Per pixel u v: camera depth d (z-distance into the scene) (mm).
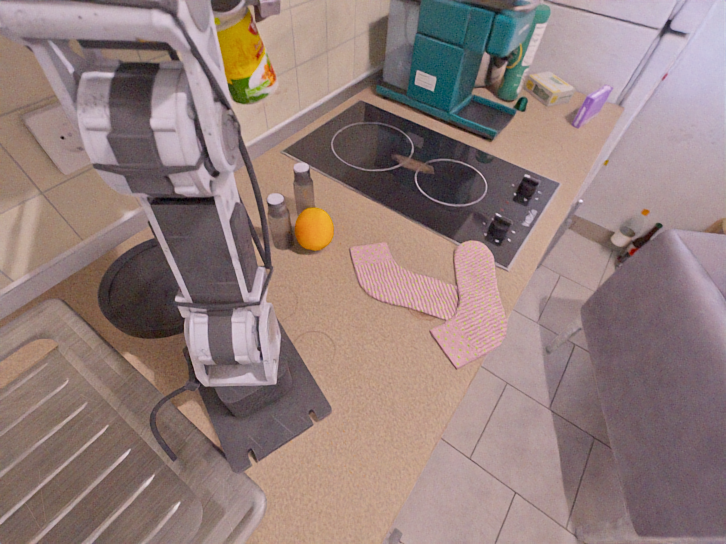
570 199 719
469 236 638
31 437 423
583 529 1113
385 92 902
